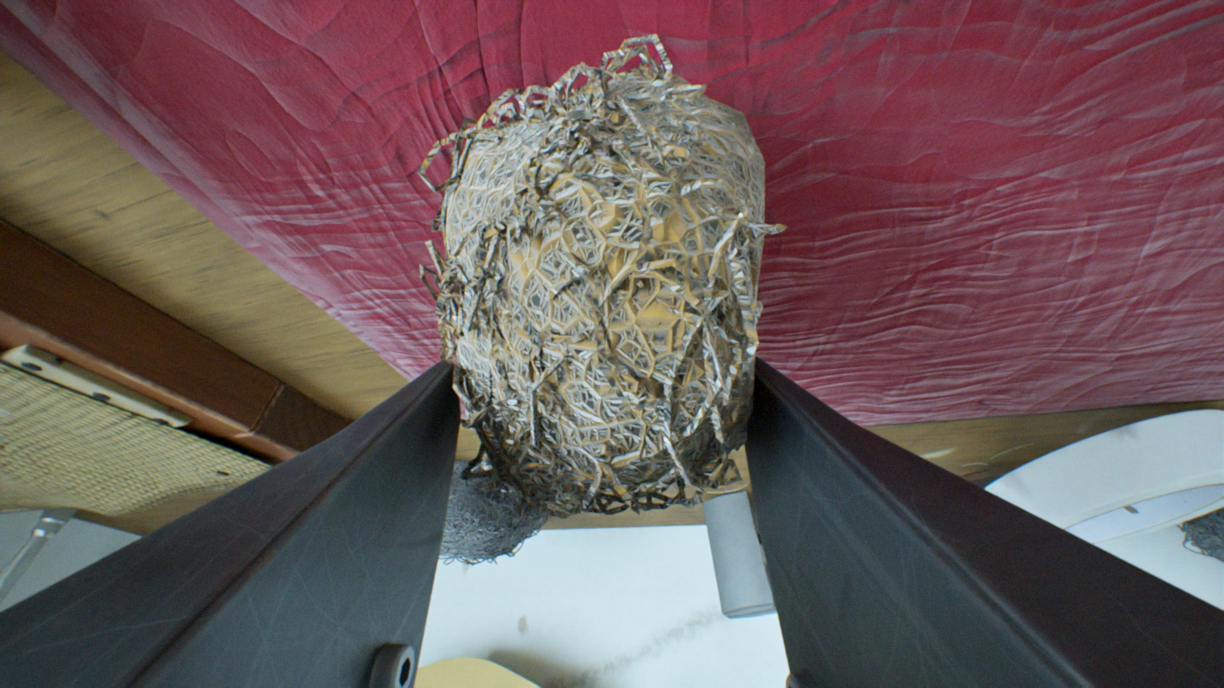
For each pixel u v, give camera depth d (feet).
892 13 0.335
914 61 0.358
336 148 0.447
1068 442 0.821
